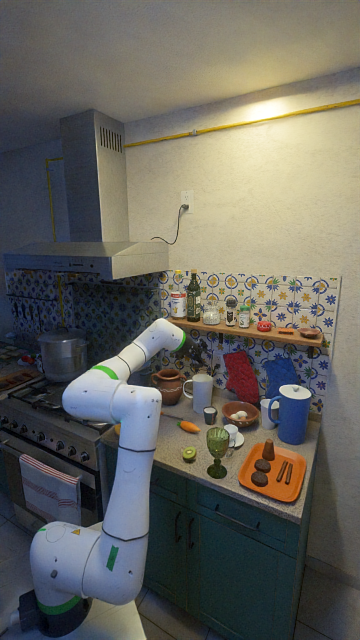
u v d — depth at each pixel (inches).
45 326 90.68
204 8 34.07
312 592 63.30
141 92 53.47
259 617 48.31
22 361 89.90
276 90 52.00
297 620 58.69
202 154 60.51
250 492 43.53
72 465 59.46
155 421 33.05
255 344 63.34
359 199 49.54
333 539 64.21
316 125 50.27
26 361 89.35
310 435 55.95
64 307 89.95
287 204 54.91
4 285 102.62
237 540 46.89
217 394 69.80
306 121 50.83
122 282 75.16
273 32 38.15
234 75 48.15
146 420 32.35
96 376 36.59
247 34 38.48
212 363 69.35
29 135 74.97
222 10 34.39
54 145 78.81
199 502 49.37
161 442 54.38
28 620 31.75
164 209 67.21
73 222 68.73
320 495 63.55
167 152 64.04
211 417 58.46
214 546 49.80
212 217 62.25
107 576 28.95
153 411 32.91
